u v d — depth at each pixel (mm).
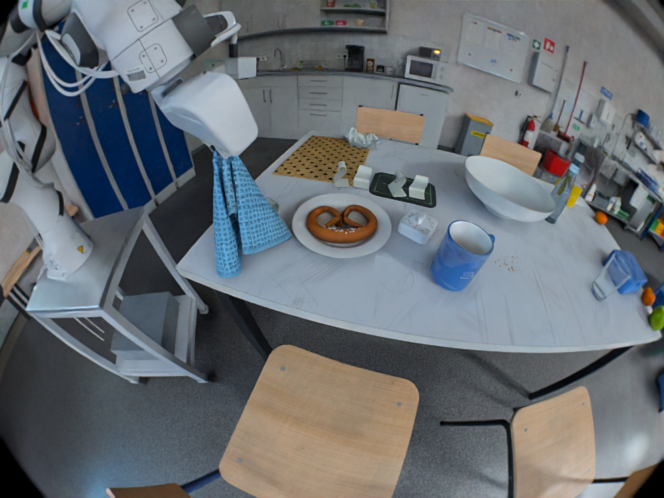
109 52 94
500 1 1365
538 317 307
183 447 535
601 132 1765
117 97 992
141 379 668
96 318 859
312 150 757
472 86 2257
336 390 467
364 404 442
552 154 2113
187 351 694
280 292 348
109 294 356
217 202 303
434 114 2178
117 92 973
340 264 396
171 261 726
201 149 2659
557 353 844
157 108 1403
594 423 432
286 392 455
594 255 429
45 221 254
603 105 1461
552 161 2145
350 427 400
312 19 1929
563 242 467
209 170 2204
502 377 814
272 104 2537
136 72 121
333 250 396
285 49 2478
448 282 344
